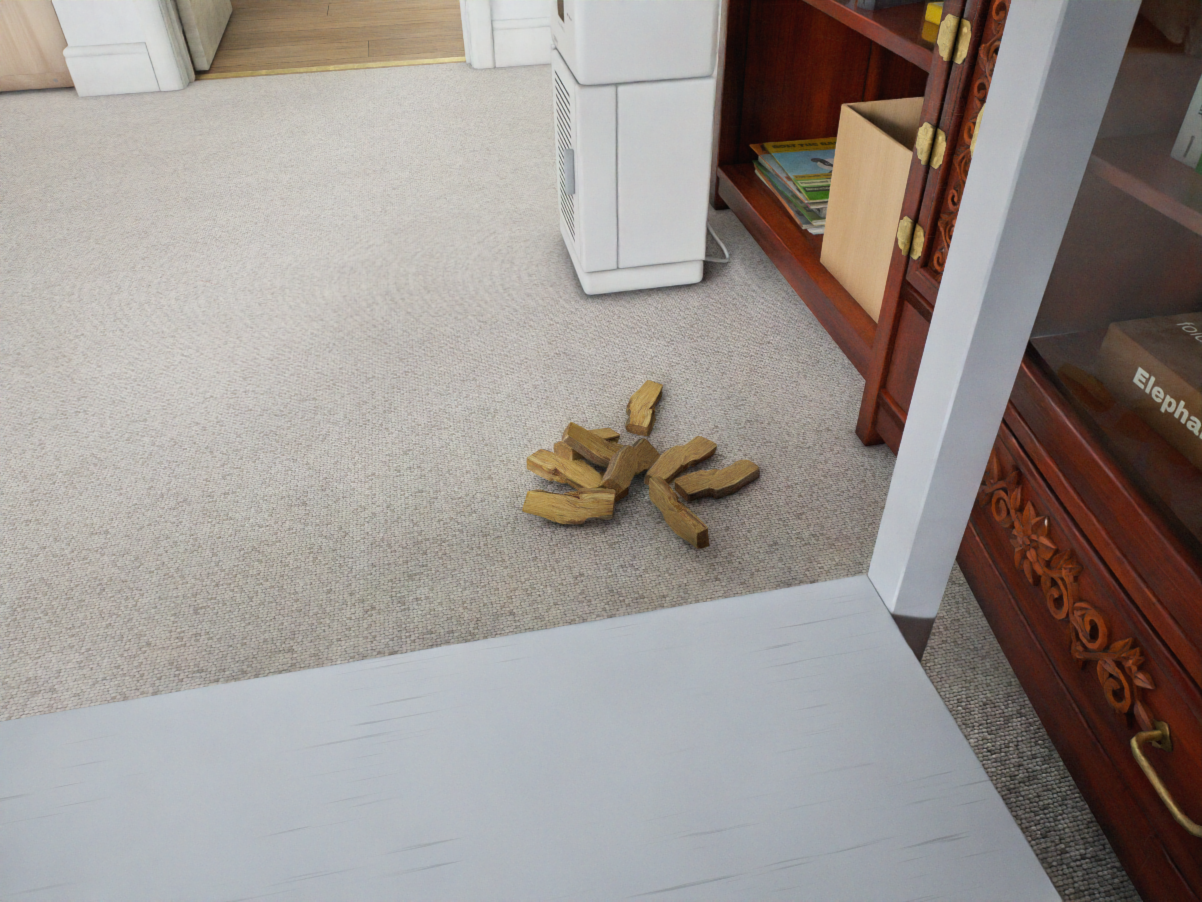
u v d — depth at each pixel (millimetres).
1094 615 665
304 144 1998
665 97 1236
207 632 885
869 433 1092
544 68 2456
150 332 1350
